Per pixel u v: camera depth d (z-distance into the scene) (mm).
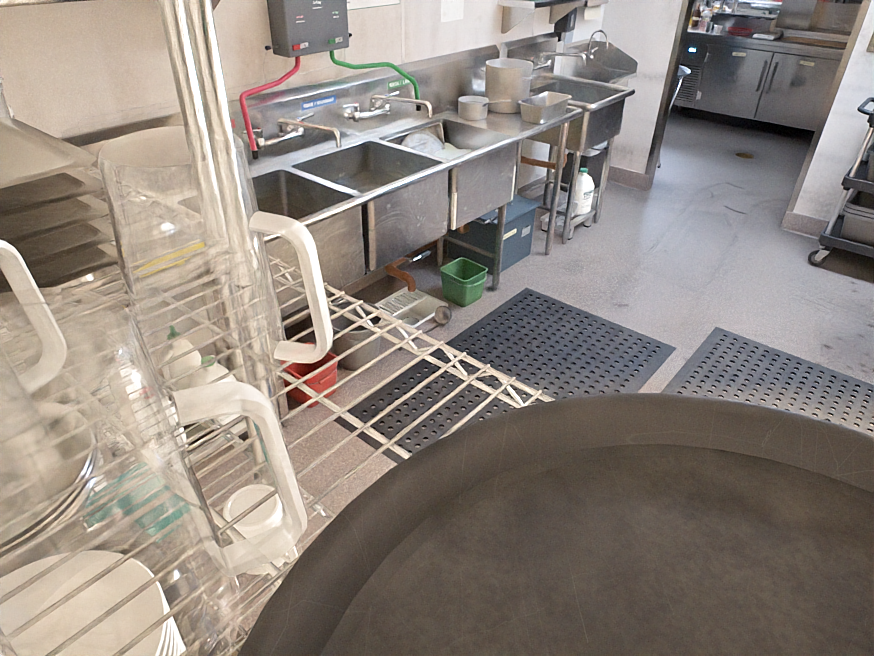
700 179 5075
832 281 3684
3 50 1846
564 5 3871
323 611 221
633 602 232
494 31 3595
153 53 2179
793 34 5890
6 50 1851
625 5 4354
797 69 5623
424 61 3177
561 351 3050
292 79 2661
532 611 229
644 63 4436
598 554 250
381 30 2939
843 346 3125
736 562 247
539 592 235
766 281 3671
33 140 705
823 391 2816
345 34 2650
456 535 256
